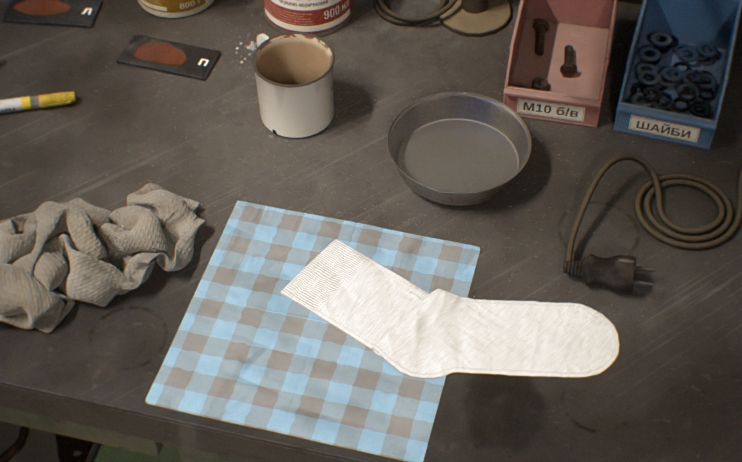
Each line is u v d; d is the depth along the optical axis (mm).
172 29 1451
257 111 1357
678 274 1200
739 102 1360
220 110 1358
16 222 1209
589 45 1420
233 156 1311
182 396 1109
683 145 1317
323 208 1260
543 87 1362
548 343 1143
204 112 1356
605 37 1429
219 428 1088
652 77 1383
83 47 1430
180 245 1197
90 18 1457
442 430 1085
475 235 1235
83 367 1132
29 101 1350
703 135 1299
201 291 1188
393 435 1081
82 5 1474
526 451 1070
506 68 1401
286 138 1328
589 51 1413
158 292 1189
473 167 1281
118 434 1249
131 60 1407
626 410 1097
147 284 1196
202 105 1364
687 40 1419
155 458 1675
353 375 1123
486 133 1314
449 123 1324
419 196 1270
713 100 1357
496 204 1262
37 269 1153
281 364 1131
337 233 1236
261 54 1310
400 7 1475
